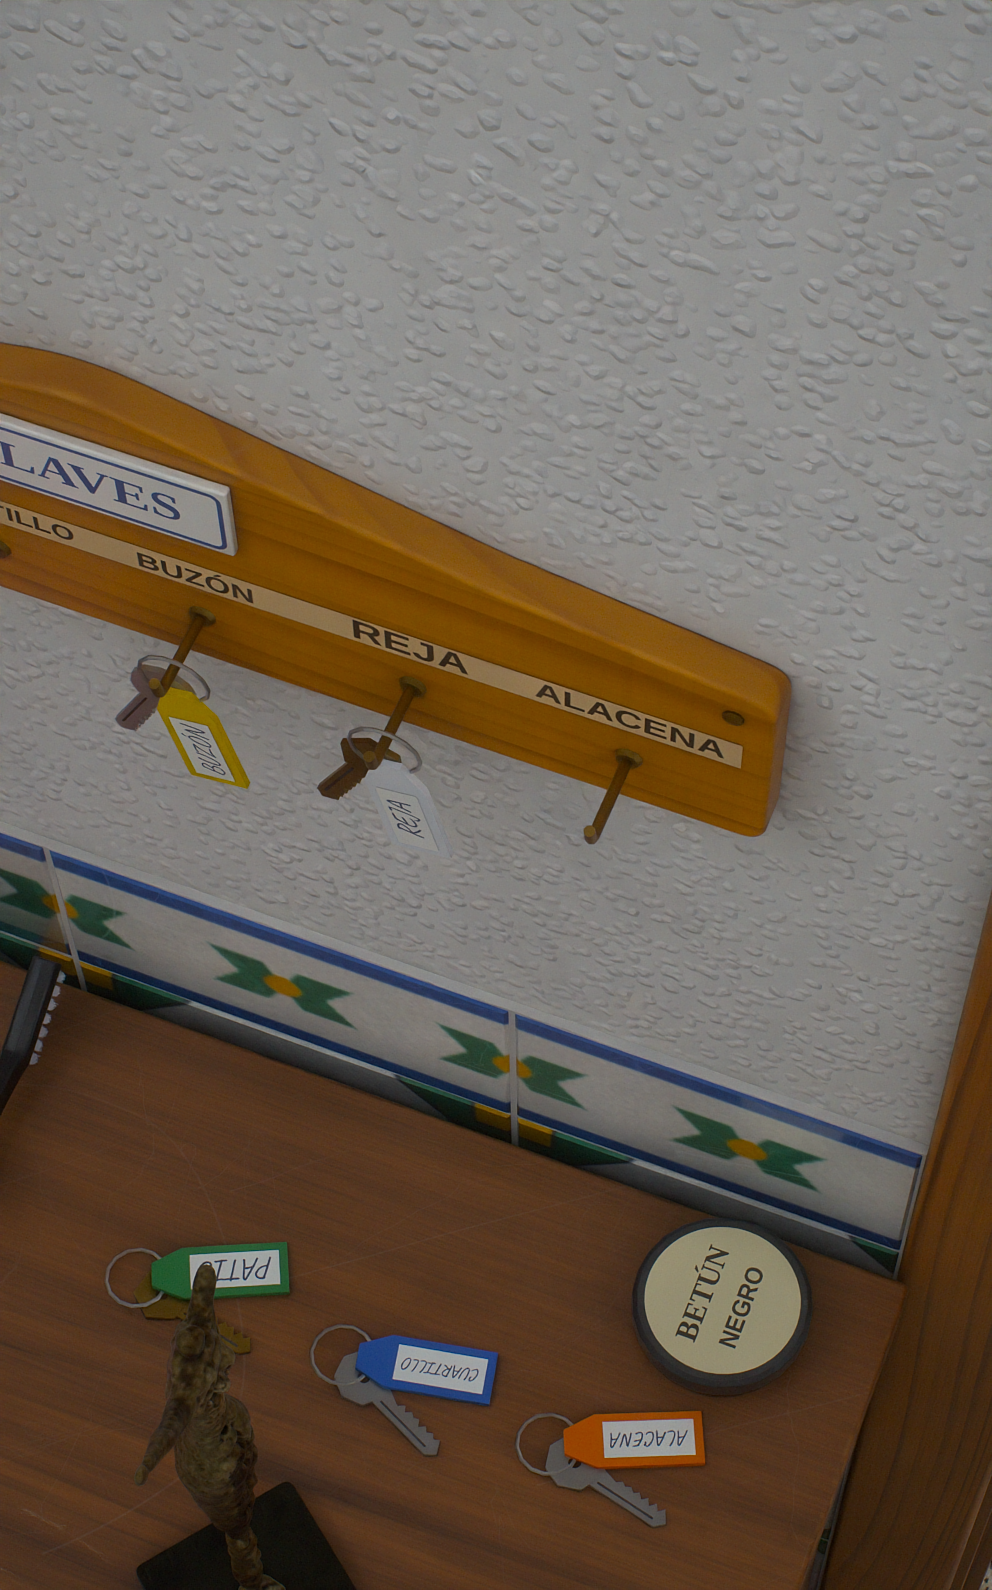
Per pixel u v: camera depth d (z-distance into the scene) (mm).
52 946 1464
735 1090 1327
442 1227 1405
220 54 911
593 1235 1403
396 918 1322
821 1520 1343
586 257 925
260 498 1065
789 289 903
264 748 1243
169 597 1141
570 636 1064
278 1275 1392
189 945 1406
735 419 962
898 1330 1453
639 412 977
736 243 896
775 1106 1324
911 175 847
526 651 1082
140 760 1290
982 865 1118
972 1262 1363
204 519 1080
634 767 1114
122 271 1016
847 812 1123
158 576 1131
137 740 1277
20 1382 1374
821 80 830
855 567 1001
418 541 1062
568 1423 1360
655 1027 1316
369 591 1087
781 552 1009
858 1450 1598
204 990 1440
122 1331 1384
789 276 899
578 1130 1415
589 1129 1410
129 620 1165
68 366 1064
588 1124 1406
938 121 826
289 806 1275
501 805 1211
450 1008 1360
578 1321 1385
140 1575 1326
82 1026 1452
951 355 901
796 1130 1334
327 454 1059
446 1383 1368
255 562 1099
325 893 1327
